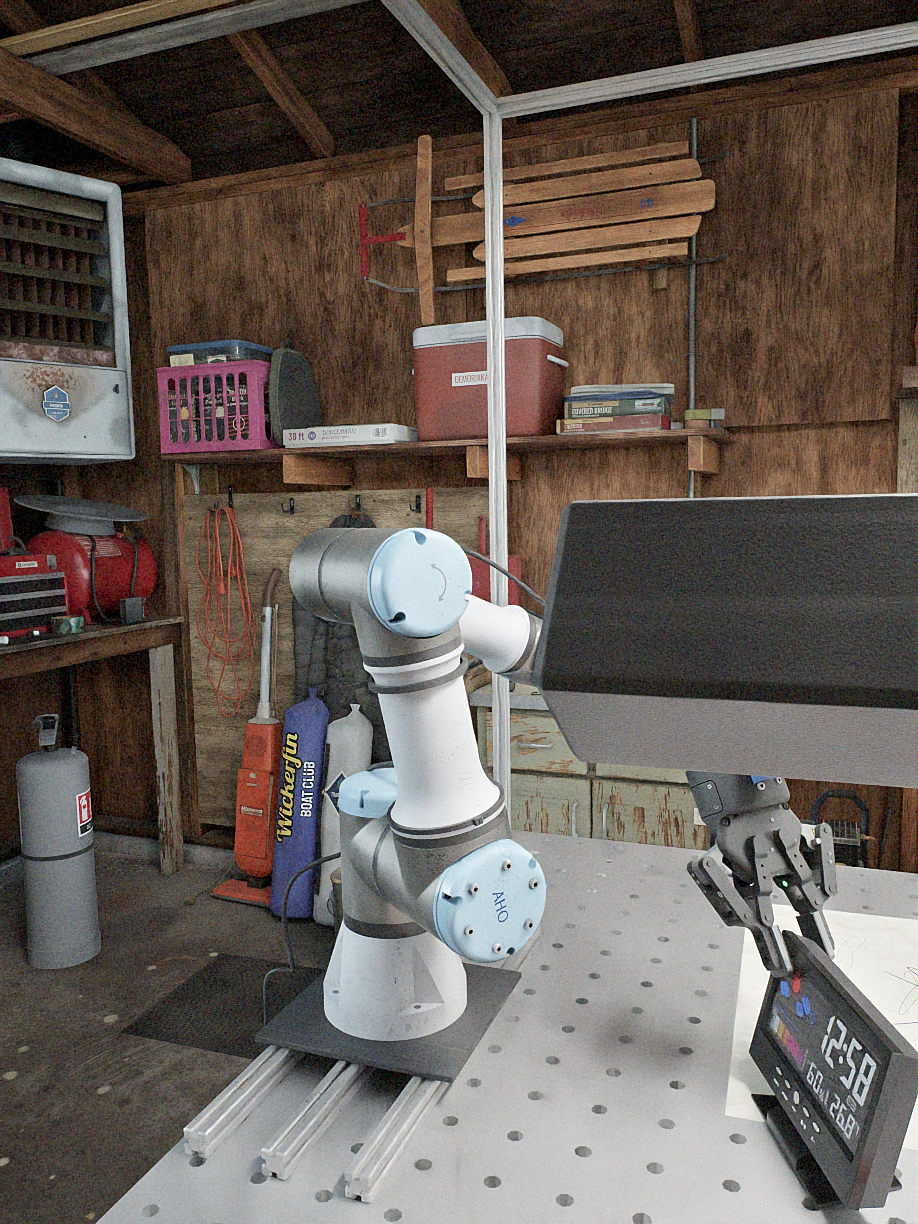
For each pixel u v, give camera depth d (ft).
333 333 10.383
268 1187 2.177
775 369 8.771
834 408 8.623
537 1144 2.306
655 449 9.564
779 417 8.803
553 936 3.425
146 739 12.347
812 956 2.369
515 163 9.450
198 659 11.470
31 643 9.256
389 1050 2.567
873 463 8.846
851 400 8.565
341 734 9.757
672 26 8.580
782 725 0.359
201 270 10.910
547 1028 2.820
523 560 10.201
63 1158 6.407
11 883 11.254
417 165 9.166
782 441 9.117
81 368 10.057
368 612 2.173
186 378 9.866
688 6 8.000
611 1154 2.265
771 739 0.372
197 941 9.631
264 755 10.535
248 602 10.905
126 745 12.480
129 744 12.460
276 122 10.352
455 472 10.378
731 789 2.510
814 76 8.423
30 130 10.894
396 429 9.124
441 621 2.153
